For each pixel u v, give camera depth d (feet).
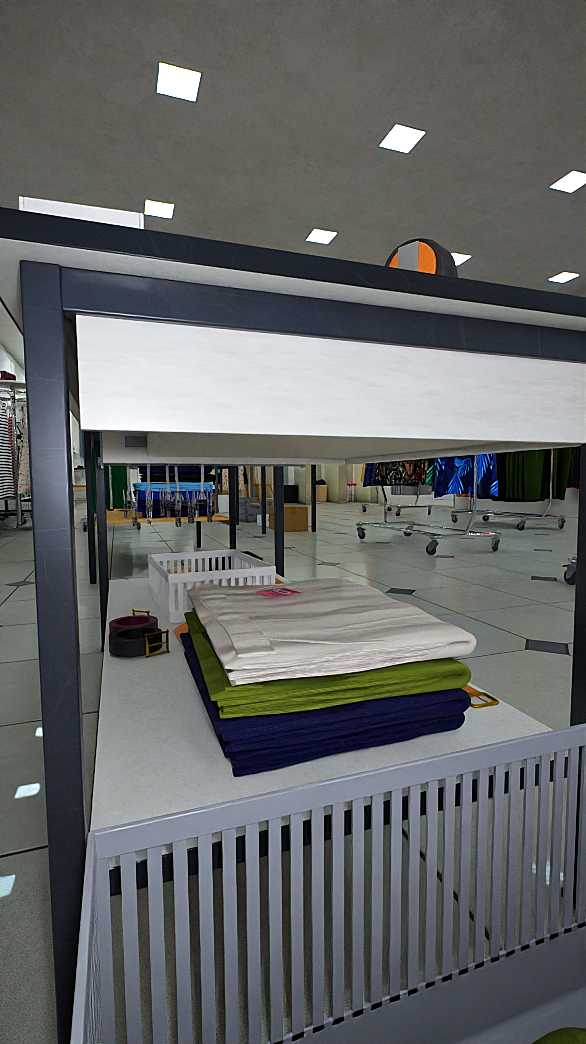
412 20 7.456
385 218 13.056
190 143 10.128
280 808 1.156
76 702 1.197
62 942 1.227
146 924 1.798
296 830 1.177
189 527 17.895
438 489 10.572
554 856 1.461
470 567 9.217
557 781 1.443
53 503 1.149
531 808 1.417
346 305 1.359
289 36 7.711
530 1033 1.425
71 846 1.218
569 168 11.012
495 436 1.581
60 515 1.156
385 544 12.676
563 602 6.522
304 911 1.849
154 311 1.198
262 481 15.209
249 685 1.523
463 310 1.441
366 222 13.252
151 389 1.231
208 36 7.703
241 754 1.551
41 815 2.392
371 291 1.294
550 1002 1.496
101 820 1.360
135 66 8.249
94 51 7.958
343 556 10.675
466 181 11.467
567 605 6.364
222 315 1.251
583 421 1.696
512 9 7.292
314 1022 1.232
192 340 1.254
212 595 2.296
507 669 4.212
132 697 2.141
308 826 1.438
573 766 1.460
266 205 12.410
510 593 7.062
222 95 8.878
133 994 1.076
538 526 17.442
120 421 1.212
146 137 9.944
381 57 8.103
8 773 2.741
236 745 1.497
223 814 1.111
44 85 8.631
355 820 1.228
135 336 1.209
